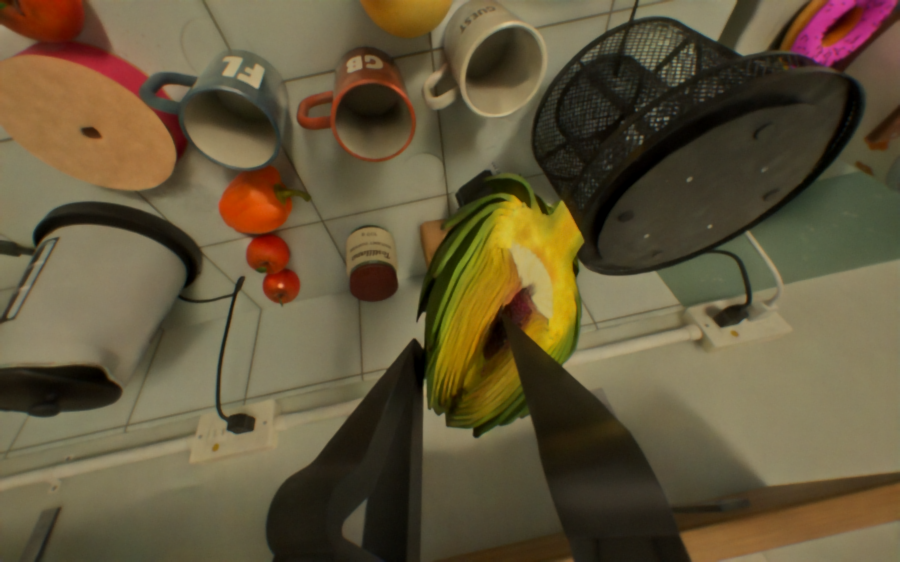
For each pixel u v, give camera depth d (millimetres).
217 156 312
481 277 127
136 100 306
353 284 473
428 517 425
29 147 321
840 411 439
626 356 519
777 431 434
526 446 460
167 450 500
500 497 428
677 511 326
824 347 490
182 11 295
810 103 244
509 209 133
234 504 462
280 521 83
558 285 154
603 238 322
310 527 79
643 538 59
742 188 297
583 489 62
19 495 506
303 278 605
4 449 542
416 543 108
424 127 419
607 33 330
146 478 497
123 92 299
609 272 393
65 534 465
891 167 415
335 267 596
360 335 589
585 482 62
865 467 401
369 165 447
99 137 331
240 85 274
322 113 384
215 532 444
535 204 142
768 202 322
